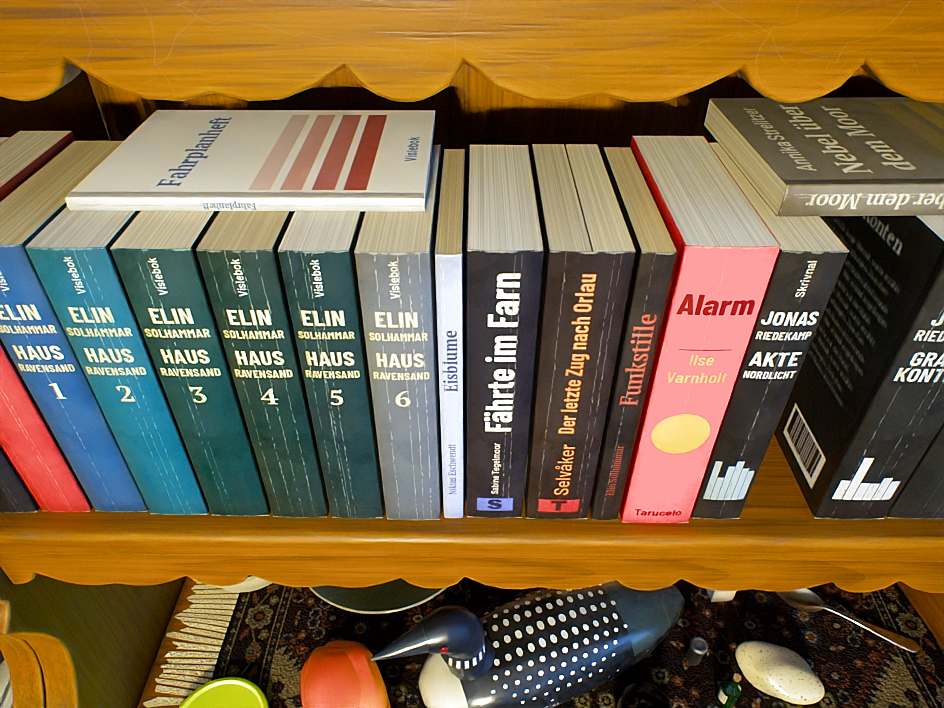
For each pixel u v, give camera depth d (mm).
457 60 234
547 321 316
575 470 381
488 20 225
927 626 667
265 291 306
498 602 634
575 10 223
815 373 409
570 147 382
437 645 525
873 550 400
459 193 341
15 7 225
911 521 408
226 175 336
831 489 393
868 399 354
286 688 620
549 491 393
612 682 624
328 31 228
